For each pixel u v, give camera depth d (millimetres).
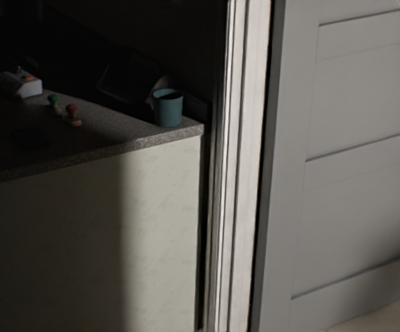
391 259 3140
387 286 3178
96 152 2440
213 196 2680
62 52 2990
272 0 2408
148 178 2582
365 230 2992
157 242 2712
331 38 2505
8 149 2423
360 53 2608
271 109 2545
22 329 2612
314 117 2632
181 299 2875
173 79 2615
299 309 2985
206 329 2938
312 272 2953
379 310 3217
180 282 2838
